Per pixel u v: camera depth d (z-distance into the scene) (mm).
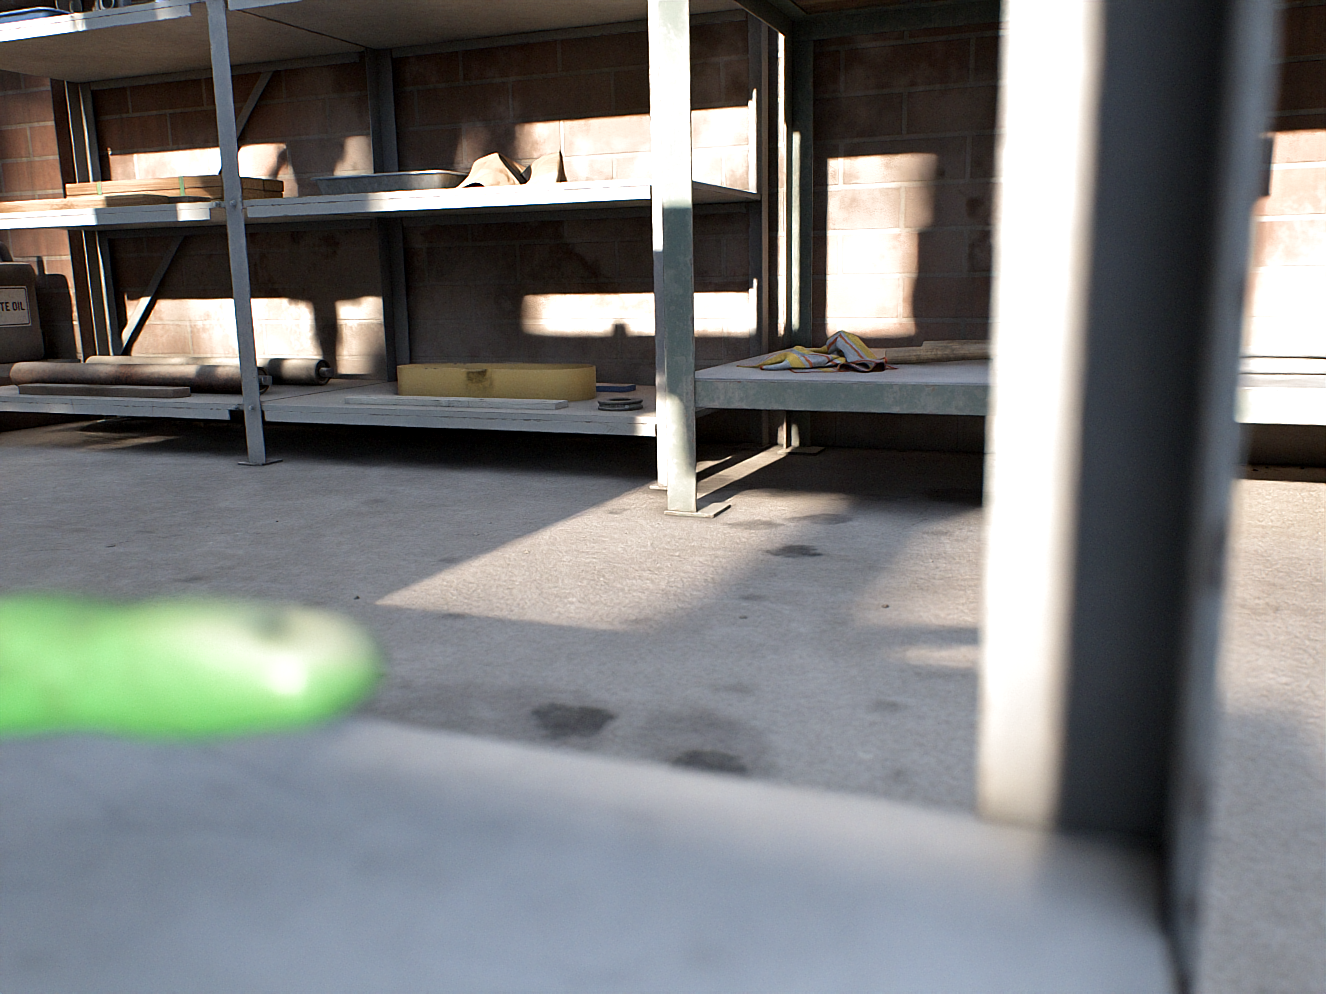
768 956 207
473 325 2517
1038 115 227
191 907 227
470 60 2397
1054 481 239
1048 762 251
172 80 2669
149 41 2323
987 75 2019
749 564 1357
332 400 2180
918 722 873
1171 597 235
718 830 254
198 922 221
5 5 2682
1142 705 241
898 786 765
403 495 1835
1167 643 237
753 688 951
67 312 2975
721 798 270
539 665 1017
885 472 1962
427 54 2432
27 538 1572
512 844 249
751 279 2231
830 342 1735
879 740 840
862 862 239
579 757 294
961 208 2078
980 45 2014
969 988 196
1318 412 1313
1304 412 1319
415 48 2410
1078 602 242
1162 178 221
